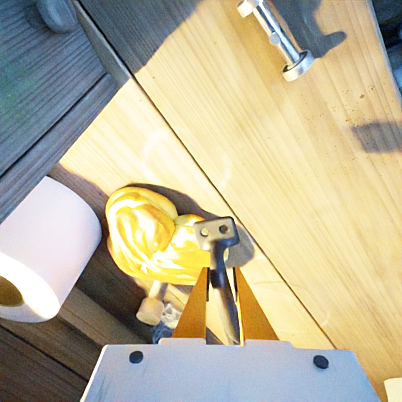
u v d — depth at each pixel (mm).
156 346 165
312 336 519
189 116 318
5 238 356
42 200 396
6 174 209
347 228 365
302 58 251
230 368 152
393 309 434
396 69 1002
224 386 144
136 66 299
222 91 295
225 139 326
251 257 433
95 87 289
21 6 234
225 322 263
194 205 394
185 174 366
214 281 256
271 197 360
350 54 257
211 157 343
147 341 667
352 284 422
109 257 506
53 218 393
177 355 159
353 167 316
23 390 504
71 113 261
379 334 474
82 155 383
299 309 482
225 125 316
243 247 424
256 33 260
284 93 285
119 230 392
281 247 408
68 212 409
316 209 357
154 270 417
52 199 403
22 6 235
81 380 572
